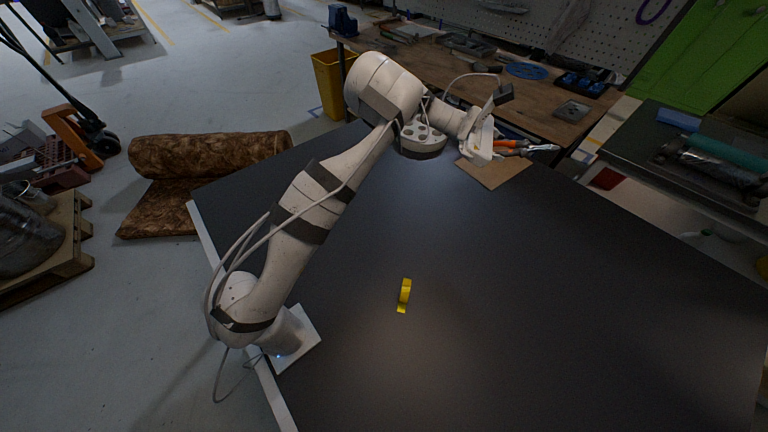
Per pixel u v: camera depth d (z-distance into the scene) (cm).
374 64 32.0
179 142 183.9
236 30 462.8
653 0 108.7
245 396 118.9
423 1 191.7
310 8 558.6
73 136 201.0
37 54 398.2
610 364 59.0
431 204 90.5
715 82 249.1
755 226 76.9
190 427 111.5
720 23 229.0
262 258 76.9
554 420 52.6
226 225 84.7
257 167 103.1
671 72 268.6
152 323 139.4
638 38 118.1
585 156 231.6
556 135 107.9
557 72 147.7
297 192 33.4
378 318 65.8
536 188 95.6
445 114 61.6
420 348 61.4
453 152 109.3
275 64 362.9
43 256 145.8
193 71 349.4
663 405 54.0
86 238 173.9
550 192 94.3
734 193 82.0
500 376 57.7
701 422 52.0
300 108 284.8
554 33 133.7
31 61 171.9
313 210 33.3
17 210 136.1
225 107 286.8
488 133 65.2
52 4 383.4
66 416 113.3
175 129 259.3
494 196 93.0
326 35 442.4
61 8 391.3
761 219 76.4
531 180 98.4
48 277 154.0
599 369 58.4
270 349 50.7
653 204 194.8
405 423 52.5
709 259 76.5
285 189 95.3
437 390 56.1
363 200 91.7
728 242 172.7
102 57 385.8
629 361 59.4
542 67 152.1
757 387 55.7
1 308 141.8
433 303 68.3
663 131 106.3
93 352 130.1
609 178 197.5
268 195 93.3
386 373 58.1
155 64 366.1
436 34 189.7
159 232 170.9
